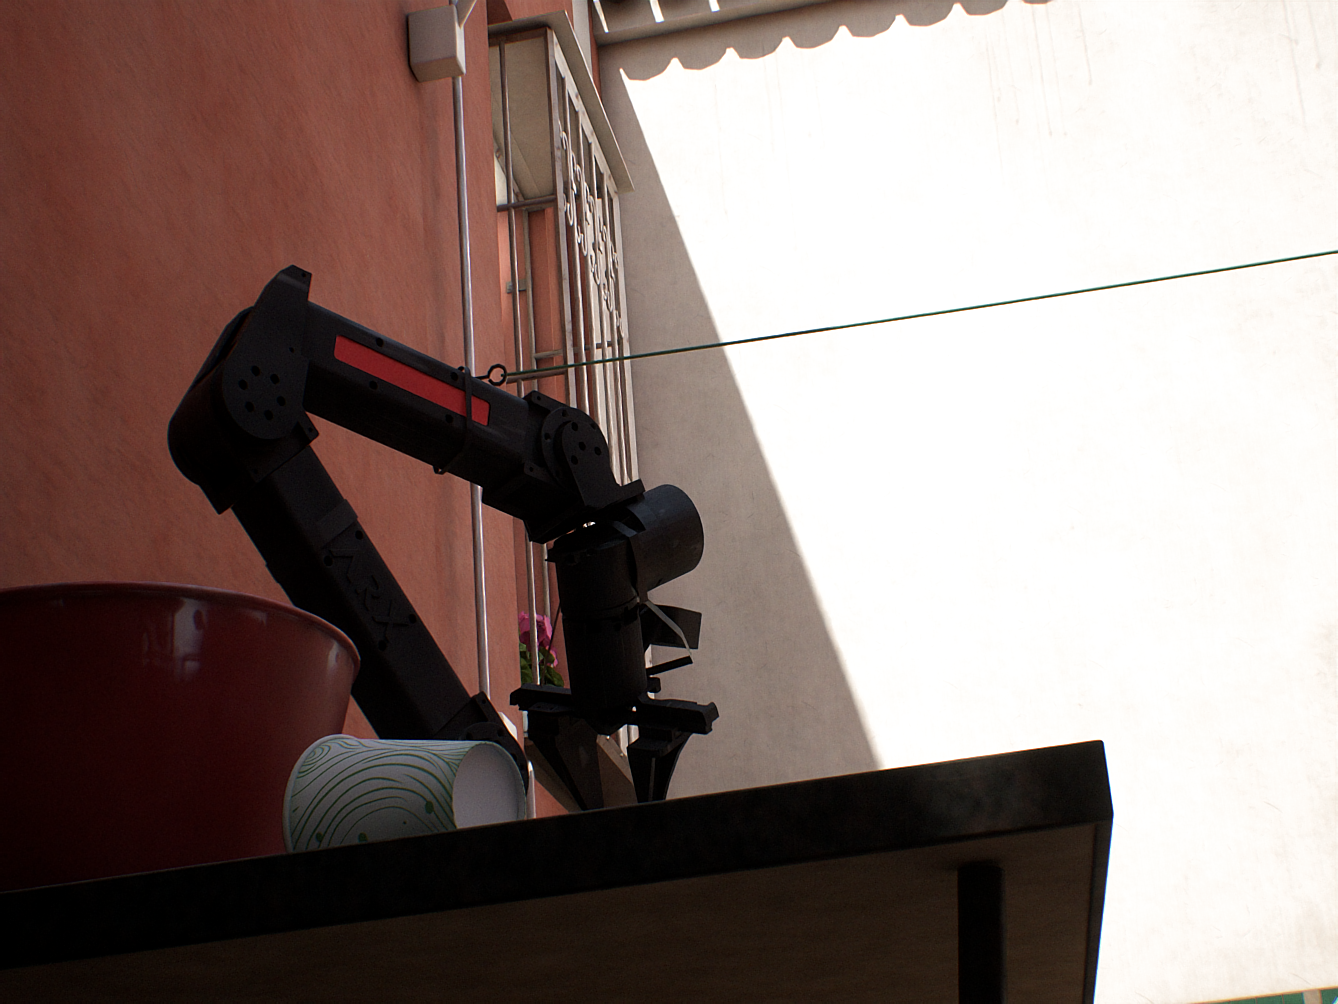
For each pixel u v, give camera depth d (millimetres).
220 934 913
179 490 1876
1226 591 4104
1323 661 4027
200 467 1305
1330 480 4131
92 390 1712
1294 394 4197
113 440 1742
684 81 4681
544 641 3741
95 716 1036
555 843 896
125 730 1040
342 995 1097
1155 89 4456
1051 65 4520
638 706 1459
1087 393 4281
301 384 1300
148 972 985
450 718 1314
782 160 4575
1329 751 3975
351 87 2618
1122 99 4464
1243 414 4205
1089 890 1014
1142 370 4273
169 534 1839
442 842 906
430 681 1313
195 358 1956
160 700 1047
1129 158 4419
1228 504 4155
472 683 2857
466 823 980
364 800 997
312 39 2473
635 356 3026
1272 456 4168
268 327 1297
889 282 4439
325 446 2325
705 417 4426
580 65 3756
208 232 2034
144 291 1851
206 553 1923
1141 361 4279
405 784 986
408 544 2619
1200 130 4408
